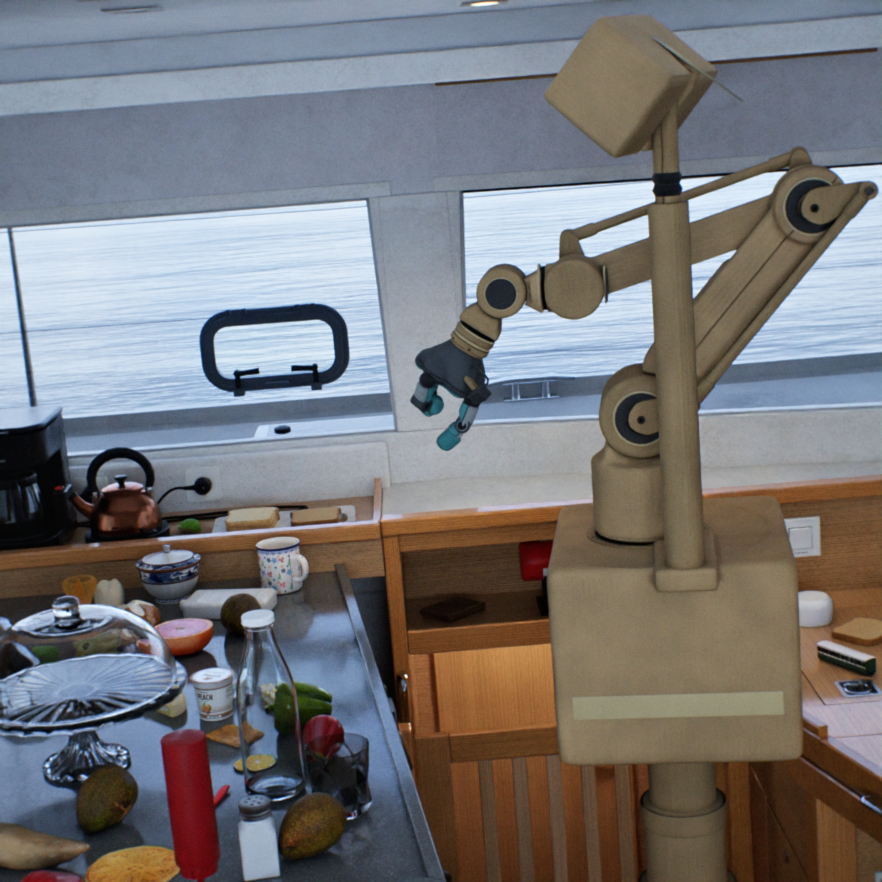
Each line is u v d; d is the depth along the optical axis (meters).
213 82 3.125
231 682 2.661
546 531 3.430
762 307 2.314
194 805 2.037
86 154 3.634
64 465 3.605
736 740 2.302
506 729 3.261
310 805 2.153
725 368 2.290
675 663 2.287
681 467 2.190
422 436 3.794
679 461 2.188
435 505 3.593
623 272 2.367
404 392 3.770
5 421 3.480
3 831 2.194
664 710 2.304
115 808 2.281
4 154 3.628
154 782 2.441
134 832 2.283
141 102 3.133
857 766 2.658
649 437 2.343
